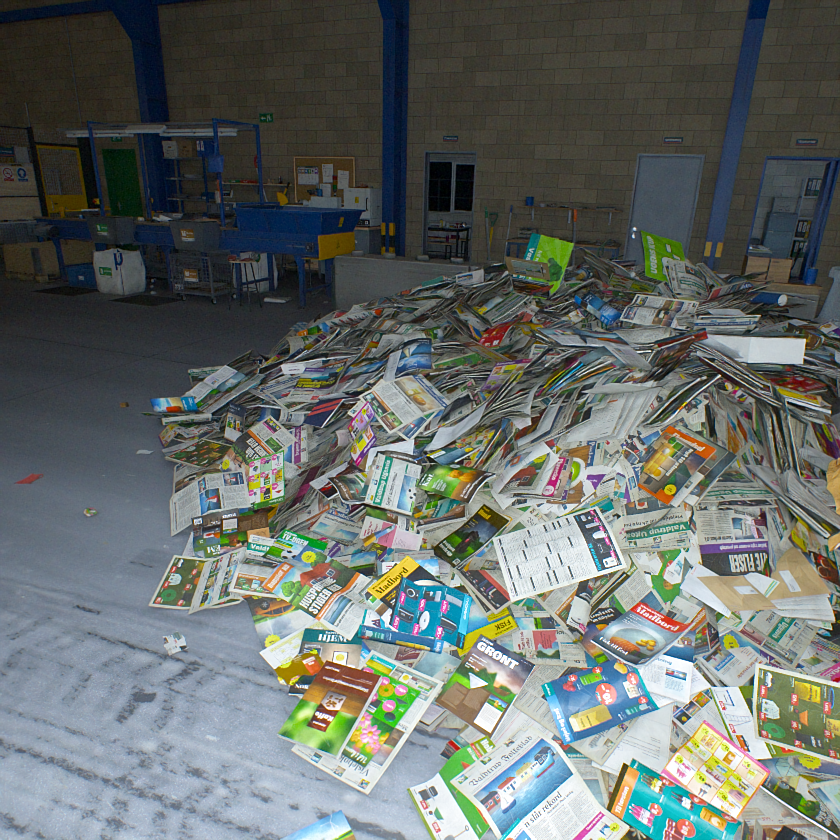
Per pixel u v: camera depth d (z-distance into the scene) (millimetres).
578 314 4059
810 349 3551
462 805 1583
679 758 1672
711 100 7957
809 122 7639
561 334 2894
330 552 2615
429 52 9084
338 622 2128
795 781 1685
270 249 7689
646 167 8654
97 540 2744
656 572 2116
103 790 1619
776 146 7856
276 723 1846
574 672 1918
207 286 8049
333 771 1657
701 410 2336
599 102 8460
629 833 1505
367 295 6732
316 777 1680
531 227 9381
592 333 2941
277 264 10712
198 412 3986
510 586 2027
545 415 2566
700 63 7866
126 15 10077
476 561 2141
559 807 1536
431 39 9012
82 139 11834
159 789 1629
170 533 2819
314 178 10443
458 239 13595
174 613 2300
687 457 2176
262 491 2965
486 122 9114
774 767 1722
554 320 4041
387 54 8845
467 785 1571
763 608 1954
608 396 2422
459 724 1857
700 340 2726
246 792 1631
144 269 8646
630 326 3733
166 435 3796
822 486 2641
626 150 8534
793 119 7691
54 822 1531
